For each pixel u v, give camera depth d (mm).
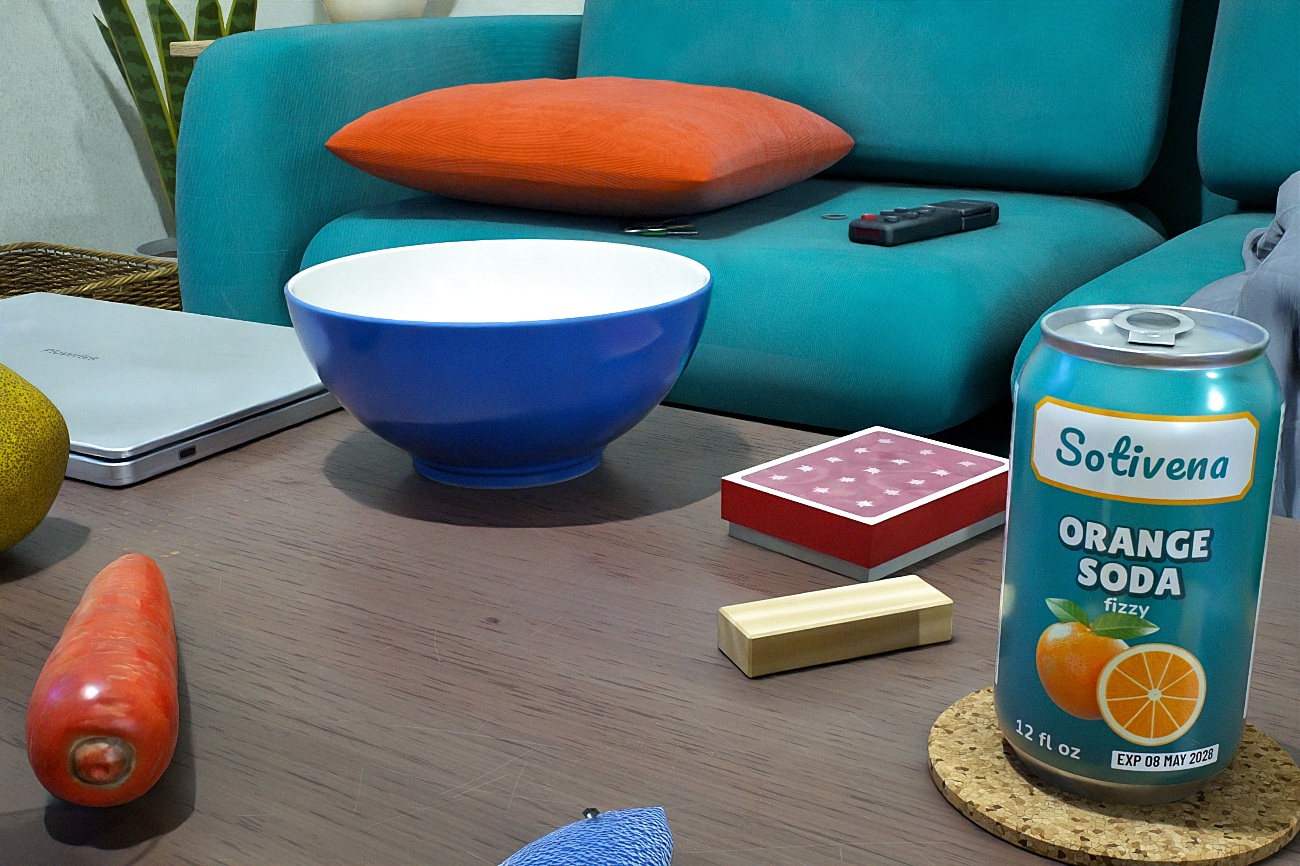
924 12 1545
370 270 722
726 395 1258
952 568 559
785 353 1200
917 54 1551
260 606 530
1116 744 377
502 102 1391
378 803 404
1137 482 357
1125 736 376
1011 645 395
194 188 1517
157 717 388
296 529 604
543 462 639
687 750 430
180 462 677
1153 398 353
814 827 391
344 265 709
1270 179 1392
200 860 378
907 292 1157
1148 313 402
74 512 625
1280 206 996
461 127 1379
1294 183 1006
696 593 538
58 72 2477
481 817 397
